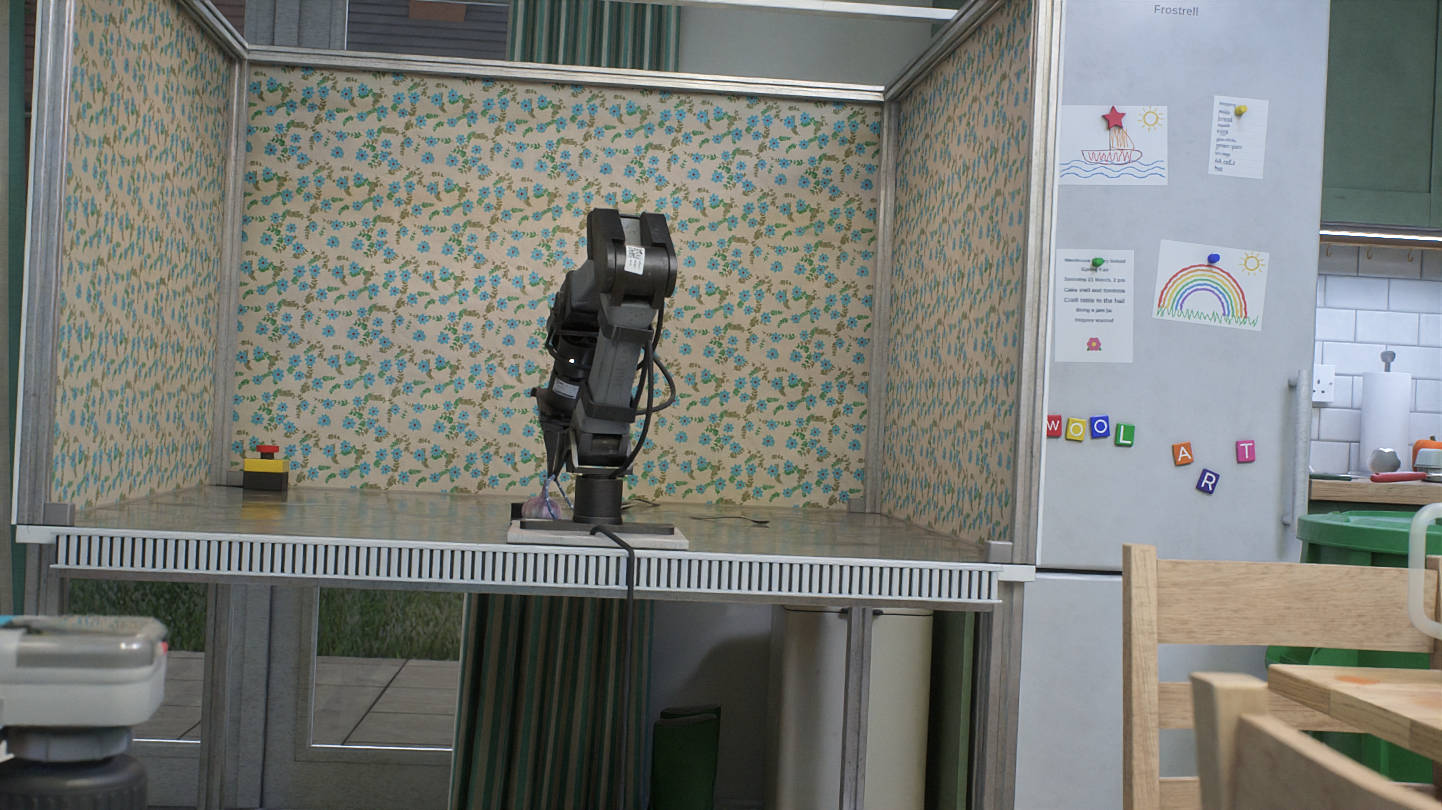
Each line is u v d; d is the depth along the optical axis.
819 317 3.070
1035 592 2.971
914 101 2.916
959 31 2.487
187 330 2.713
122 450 2.355
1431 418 3.727
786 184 3.065
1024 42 2.197
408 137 3.001
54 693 0.941
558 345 2.243
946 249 2.605
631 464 2.101
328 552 1.920
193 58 2.665
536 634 3.475
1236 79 3.002
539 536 1.984
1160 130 2.990
